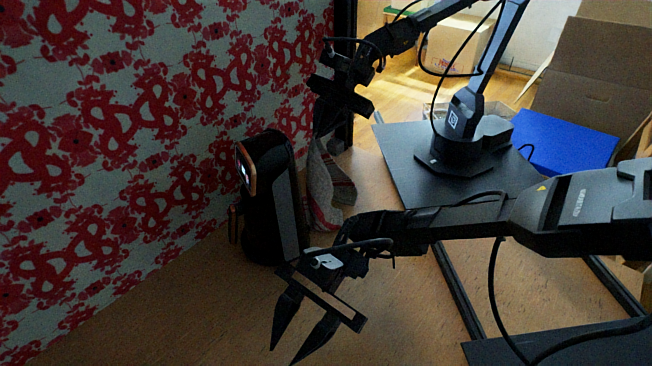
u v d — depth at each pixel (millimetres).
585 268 702
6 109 422
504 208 377
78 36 449
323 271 418
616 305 639
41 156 471
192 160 666
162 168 622
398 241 479
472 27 2984
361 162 982
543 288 668
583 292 660
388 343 590
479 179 879
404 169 913
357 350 582
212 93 640
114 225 595
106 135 525
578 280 681
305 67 806
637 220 258
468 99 841
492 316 626
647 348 553
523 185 860
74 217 537
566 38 1459
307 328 612
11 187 458
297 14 722
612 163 1405
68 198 519
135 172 586
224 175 746
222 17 594
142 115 556
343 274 515
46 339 582
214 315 632
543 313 629
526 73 3158
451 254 733
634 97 1434
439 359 569
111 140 534
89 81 479
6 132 431
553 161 1336
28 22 406
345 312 635
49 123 462
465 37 2985
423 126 1077
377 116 1139
